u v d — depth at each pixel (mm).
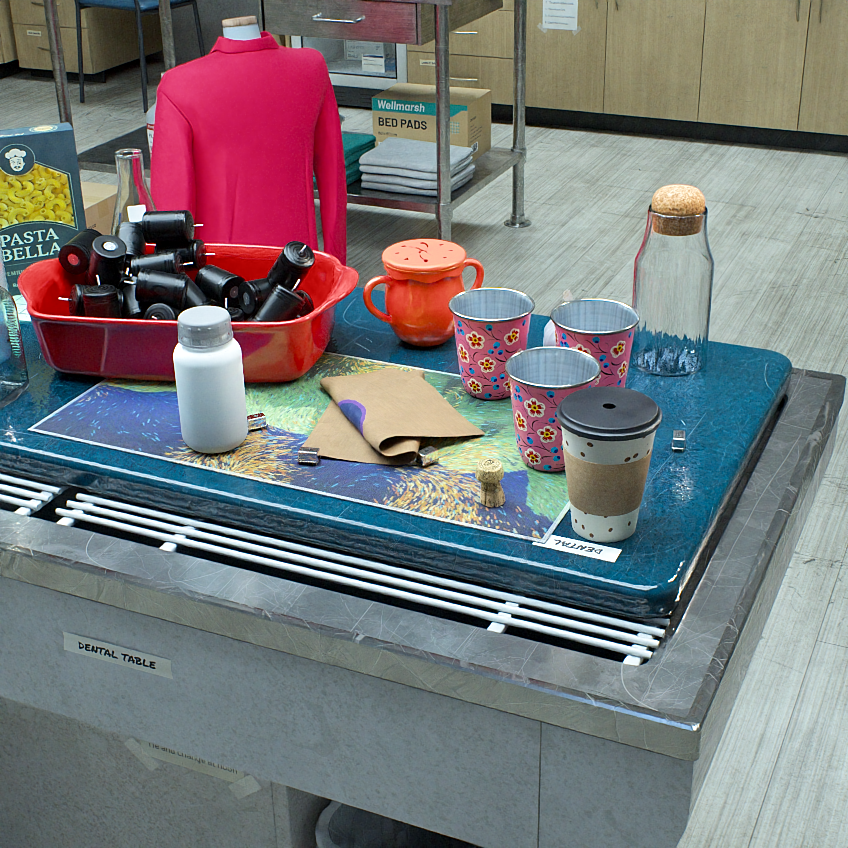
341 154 3883
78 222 1623
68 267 1490
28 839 1646
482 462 1162
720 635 1052
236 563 1410
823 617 2633
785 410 1393
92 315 1382
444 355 1459
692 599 1096
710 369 1415
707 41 5408
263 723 1138
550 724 1006
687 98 5537
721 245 4511
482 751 1047
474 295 1369
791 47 5285
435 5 3848
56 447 1287
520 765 1037
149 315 1404
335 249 4008
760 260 4379
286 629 1076
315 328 1380
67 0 6563
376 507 1177
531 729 1017
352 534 1156
